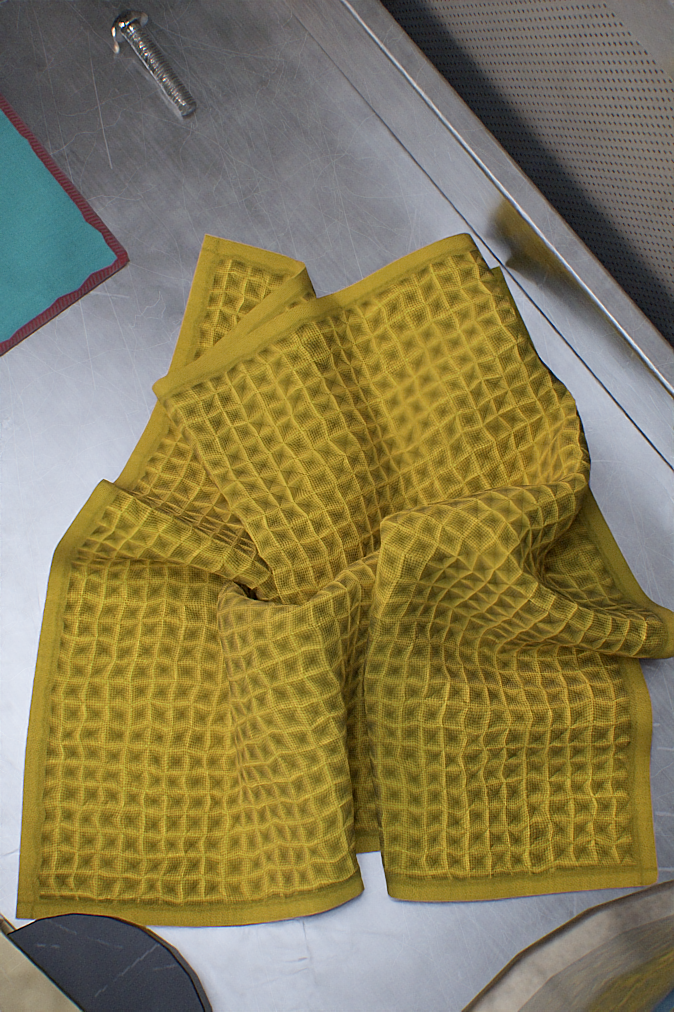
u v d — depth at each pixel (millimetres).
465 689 736
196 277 791
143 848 738
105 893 737
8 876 741
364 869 744
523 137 784
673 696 760
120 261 794
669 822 749
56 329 788
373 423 774
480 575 722
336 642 714
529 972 419
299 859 722
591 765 748
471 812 738
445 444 767
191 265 795
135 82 811
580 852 744
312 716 711
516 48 731
